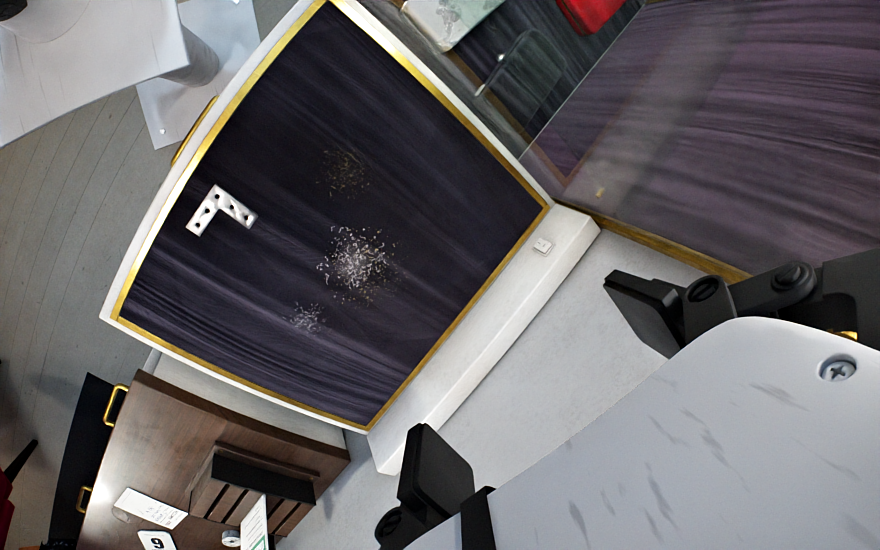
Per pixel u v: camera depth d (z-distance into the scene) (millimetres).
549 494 53
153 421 424
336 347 475
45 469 1071
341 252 433
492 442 445
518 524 51
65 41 267
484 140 455
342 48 349
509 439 430
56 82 279
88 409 1119
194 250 358
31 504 1058
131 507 445
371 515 509
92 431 1151
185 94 961
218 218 359
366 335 488
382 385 529
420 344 530
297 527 617
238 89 325
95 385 1111
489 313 515
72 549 647
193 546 530
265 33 1007
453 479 113
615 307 428
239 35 966
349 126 384
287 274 414
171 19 322
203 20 897
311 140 373
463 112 435
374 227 439
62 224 901
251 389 448
